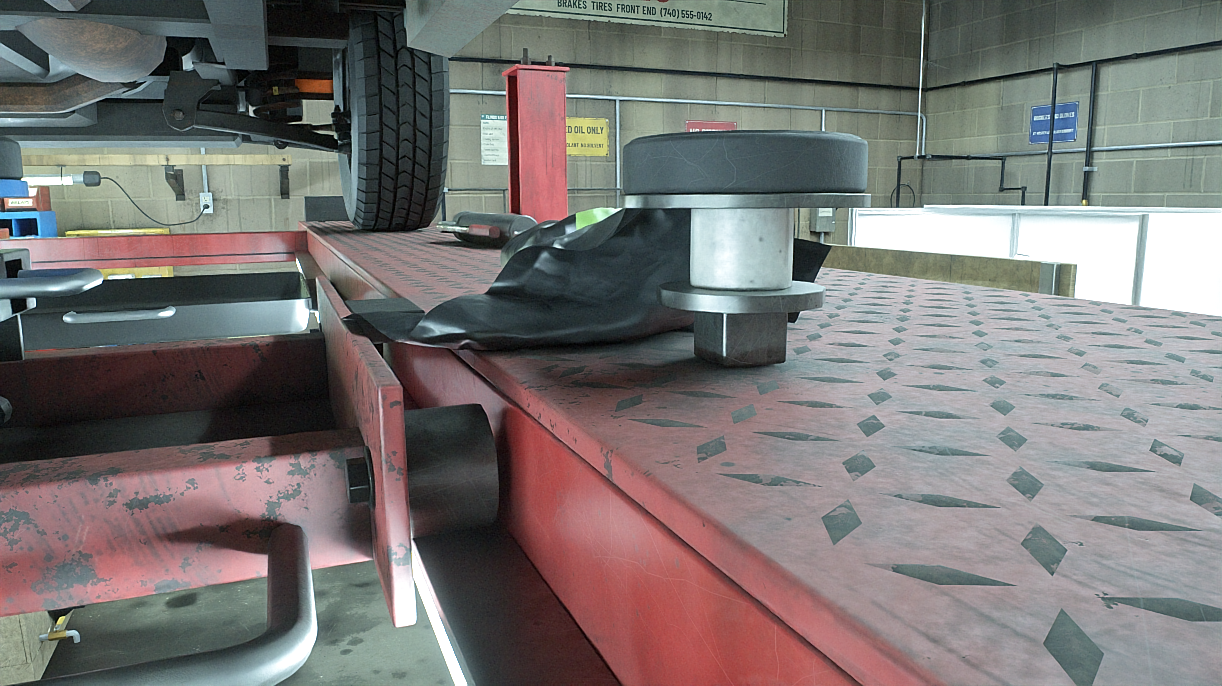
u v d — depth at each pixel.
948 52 5.821
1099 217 4.021
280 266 4.498
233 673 0.261
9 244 2.378
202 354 0.656
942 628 0.144
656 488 0.223
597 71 5.032
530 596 0.318
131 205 4.160
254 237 2.648
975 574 0.165
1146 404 0.300
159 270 4.256
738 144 0.315
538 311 0.419
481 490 0.357
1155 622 0.144
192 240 2.576
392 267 0.973
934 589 0.159
